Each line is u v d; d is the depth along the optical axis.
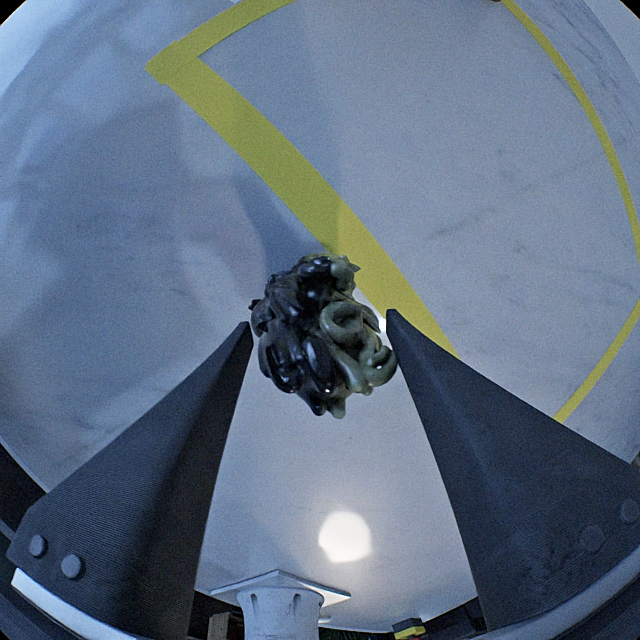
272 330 0.105
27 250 0.175
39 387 0.216
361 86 0.174
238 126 0.176
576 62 0.156
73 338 0.207
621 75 0.151
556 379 0.280
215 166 0.184
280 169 0.191
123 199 0.181
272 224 0.202
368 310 0.144
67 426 0.233
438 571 0.398
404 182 0.202
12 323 0.191
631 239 0.238
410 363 0.075
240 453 0.258
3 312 0.186
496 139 0.194
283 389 0.082
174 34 0.137
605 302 0.259
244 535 0.300
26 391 0.215
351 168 0.195
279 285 0.121
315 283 0.107
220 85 0.163
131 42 0.130
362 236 0.211
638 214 0.228
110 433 0.240
